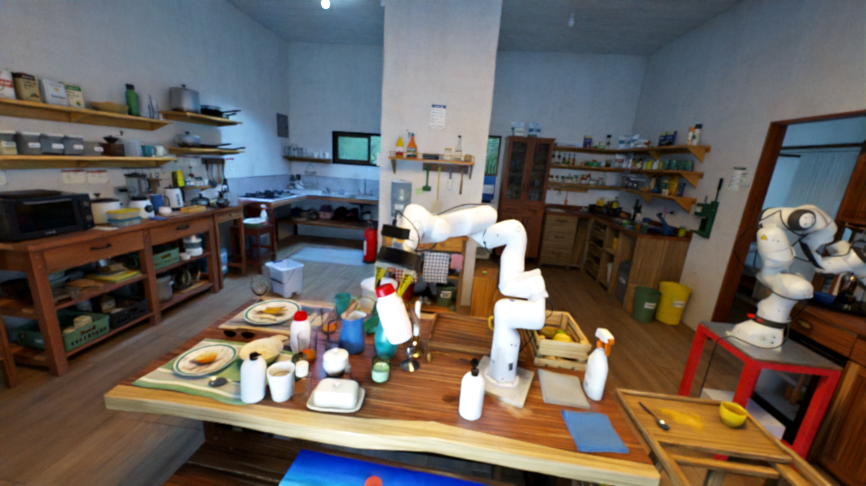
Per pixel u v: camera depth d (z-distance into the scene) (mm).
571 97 5053
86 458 1619
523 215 5095
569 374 1310
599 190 5329
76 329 2238
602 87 4976
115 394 1050
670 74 4222
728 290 3106
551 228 4990
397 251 933
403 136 3279
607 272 4400
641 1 3325
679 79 4030
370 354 1352
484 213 1139
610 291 4224
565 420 1064
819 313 1852
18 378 2049
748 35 3072
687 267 3602
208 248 3381
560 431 1023
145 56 3036
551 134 5207
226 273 4084
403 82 3160
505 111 5200
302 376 1049
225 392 1084
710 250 3298
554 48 4796
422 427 1002
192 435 1786
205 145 3586
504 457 940
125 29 2841
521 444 965
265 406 1043
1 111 2114
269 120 5026
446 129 3220
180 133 3481
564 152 5250
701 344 1935
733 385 2542
